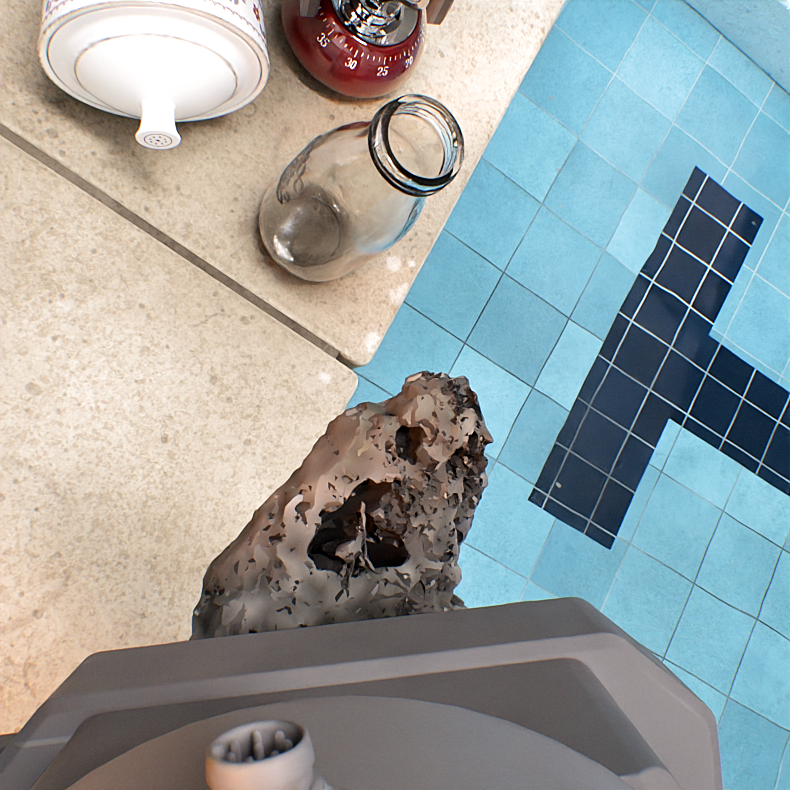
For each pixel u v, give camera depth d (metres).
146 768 0.071
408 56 0.487
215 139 0.470
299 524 0.193
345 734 0.070
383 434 0.196
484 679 0.130
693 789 0.137
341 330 0.490
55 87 0.435
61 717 0.132
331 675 0.135
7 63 0.426
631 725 0.112
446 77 0.541
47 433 0.416
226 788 0.052
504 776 0.067
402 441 0.205
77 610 0.414
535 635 0.140
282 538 0.192
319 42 0.469
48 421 0.417
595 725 0.110
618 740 0.105
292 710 0.076
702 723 0.137
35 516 0.410
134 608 0.425
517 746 0.074
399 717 0.075
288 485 0.199
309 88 0.498
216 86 0.402
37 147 0.433
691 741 0.137
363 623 0.156
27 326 0.418
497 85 0.558
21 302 0.418
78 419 0.423
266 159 0.482
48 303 0.423
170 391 0.445
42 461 0.414
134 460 0.433
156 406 0.441
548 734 0.109
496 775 0.067
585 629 0.140
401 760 0.066
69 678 0.143
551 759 0.074
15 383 0.412
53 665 0.406
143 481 0.434
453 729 0.074
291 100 0.492
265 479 0.462
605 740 0.106
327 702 0.077
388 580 0.199
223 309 0.462
